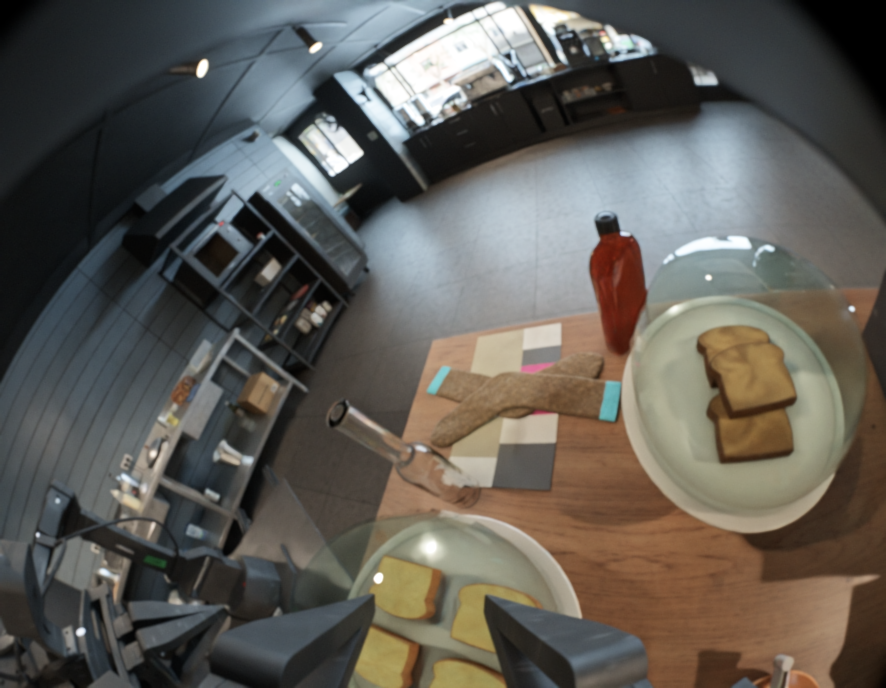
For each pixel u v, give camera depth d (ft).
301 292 10.365
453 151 13.197
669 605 0.732
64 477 4.853
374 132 12.597
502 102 10.193
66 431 5.062
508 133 11.520
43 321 4.431
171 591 6.795
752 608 0.504
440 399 1.943
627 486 1.076
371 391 7.612
